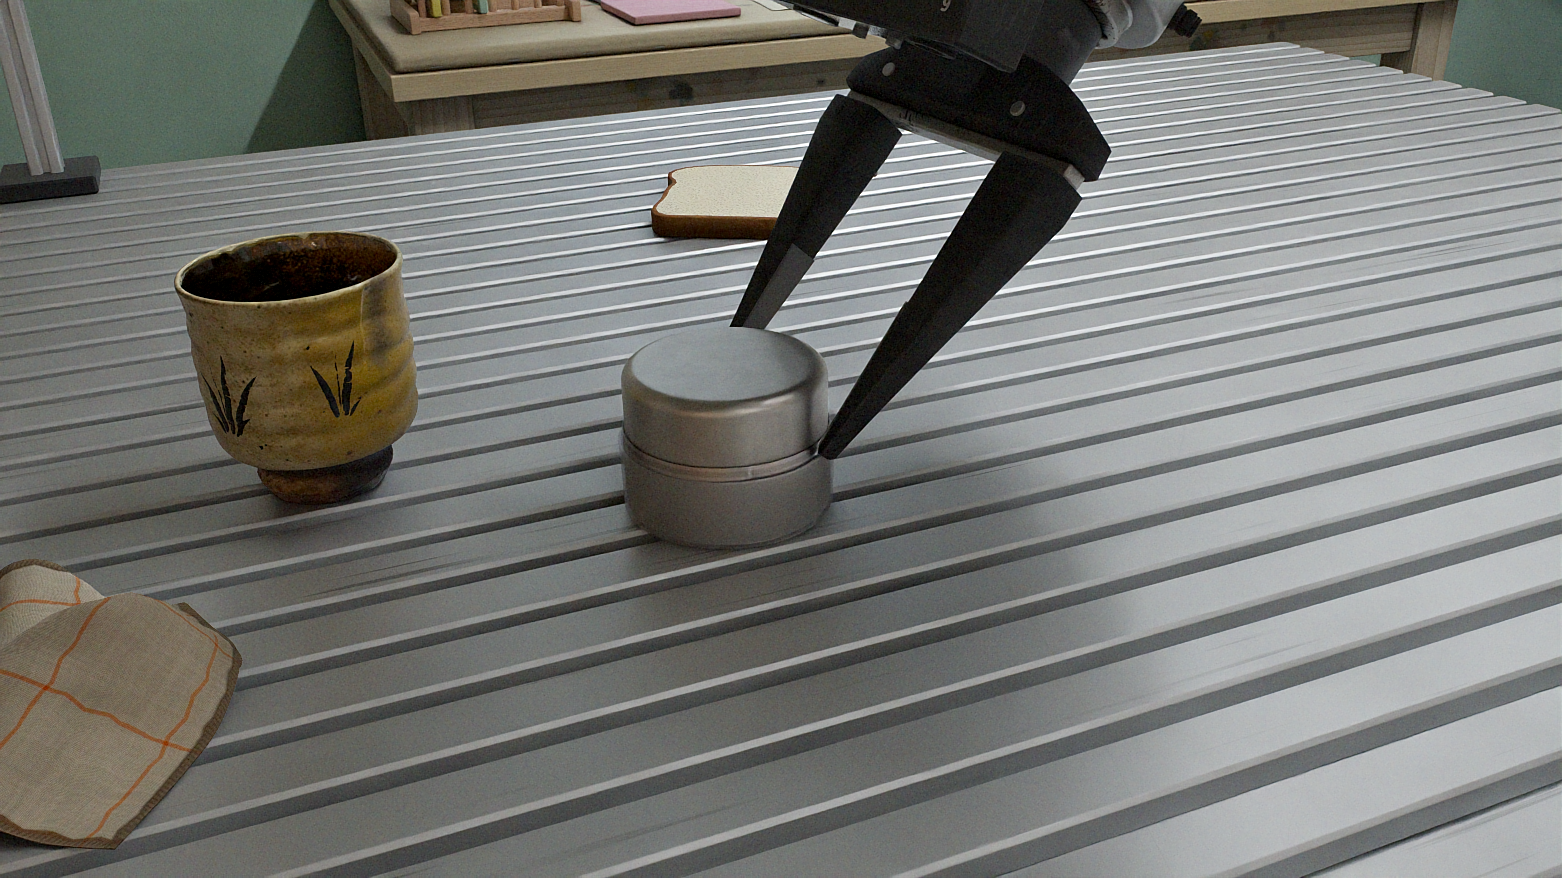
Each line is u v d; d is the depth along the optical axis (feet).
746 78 4.866
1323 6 5.533
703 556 1.603
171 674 1.315
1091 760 1.272
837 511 1.694
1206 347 2.140
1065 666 1.426
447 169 3.120
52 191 2.945
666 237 2.666
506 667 1.414
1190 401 1.964
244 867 1.163
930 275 1.588
